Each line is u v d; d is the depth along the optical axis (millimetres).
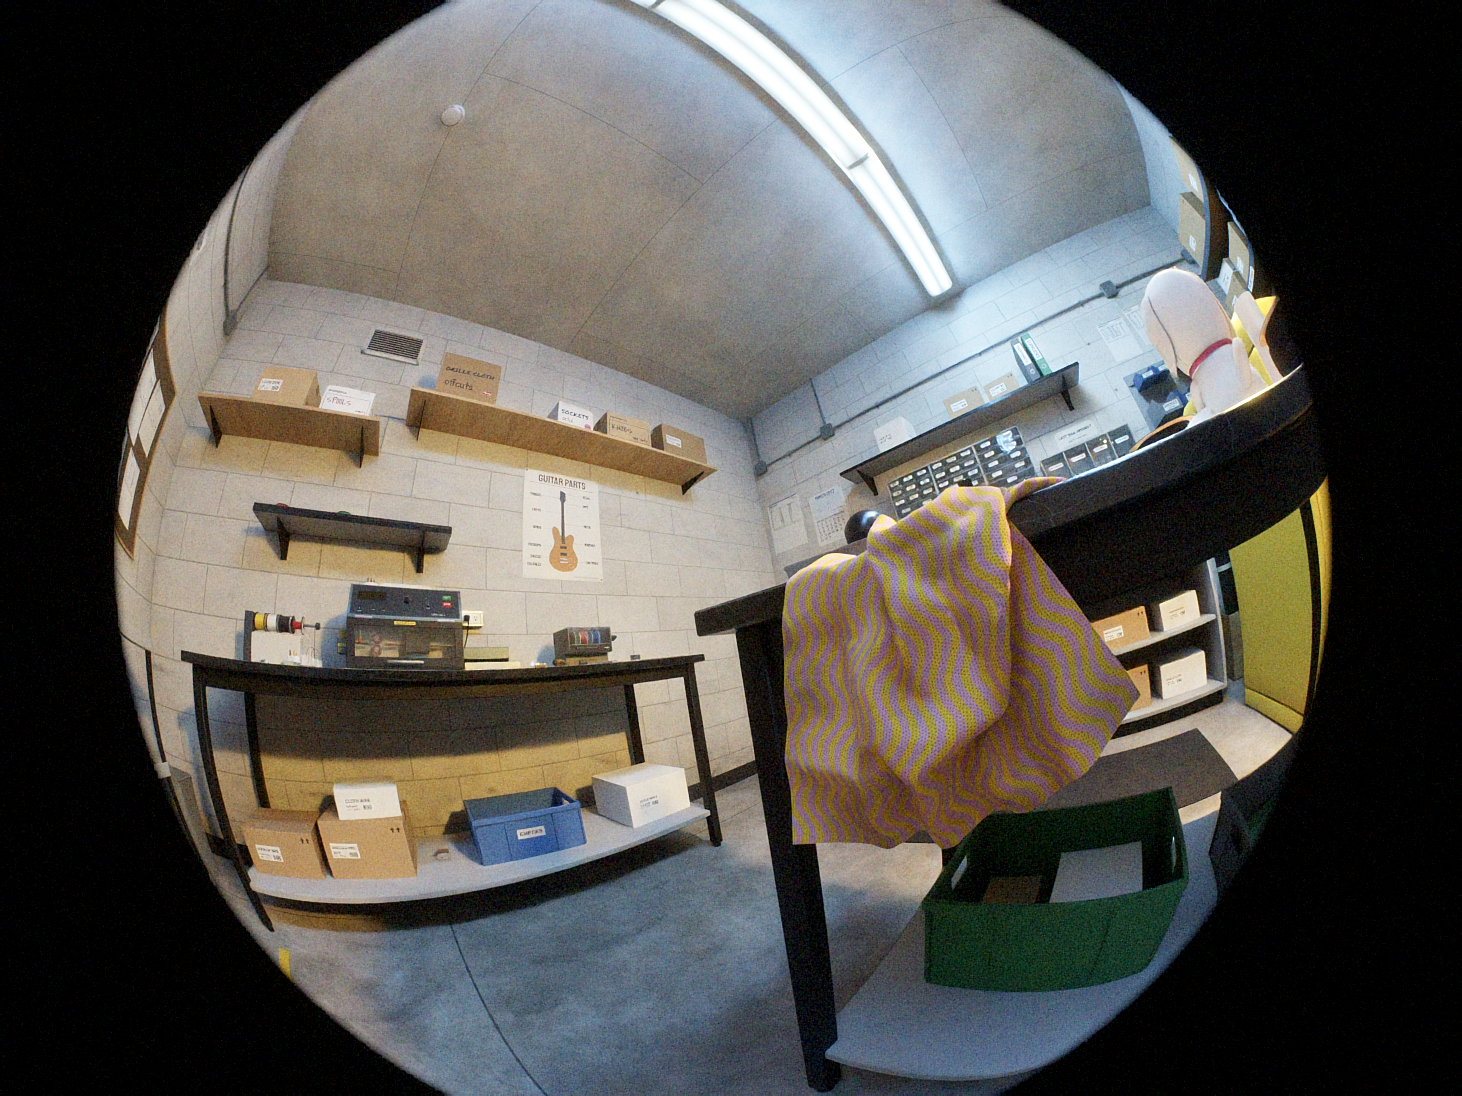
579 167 1208
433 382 1659
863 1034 251
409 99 514
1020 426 1922
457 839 1054
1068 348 1654
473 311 1828
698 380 2942
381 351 1447
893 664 251
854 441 2788
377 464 1373
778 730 380
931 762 201
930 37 519
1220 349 128
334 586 1124
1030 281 1780
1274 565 376
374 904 626
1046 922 240
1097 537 202
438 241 1312
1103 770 919
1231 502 116
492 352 1966
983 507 224
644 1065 289
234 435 798
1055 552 225
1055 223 1426
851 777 262
